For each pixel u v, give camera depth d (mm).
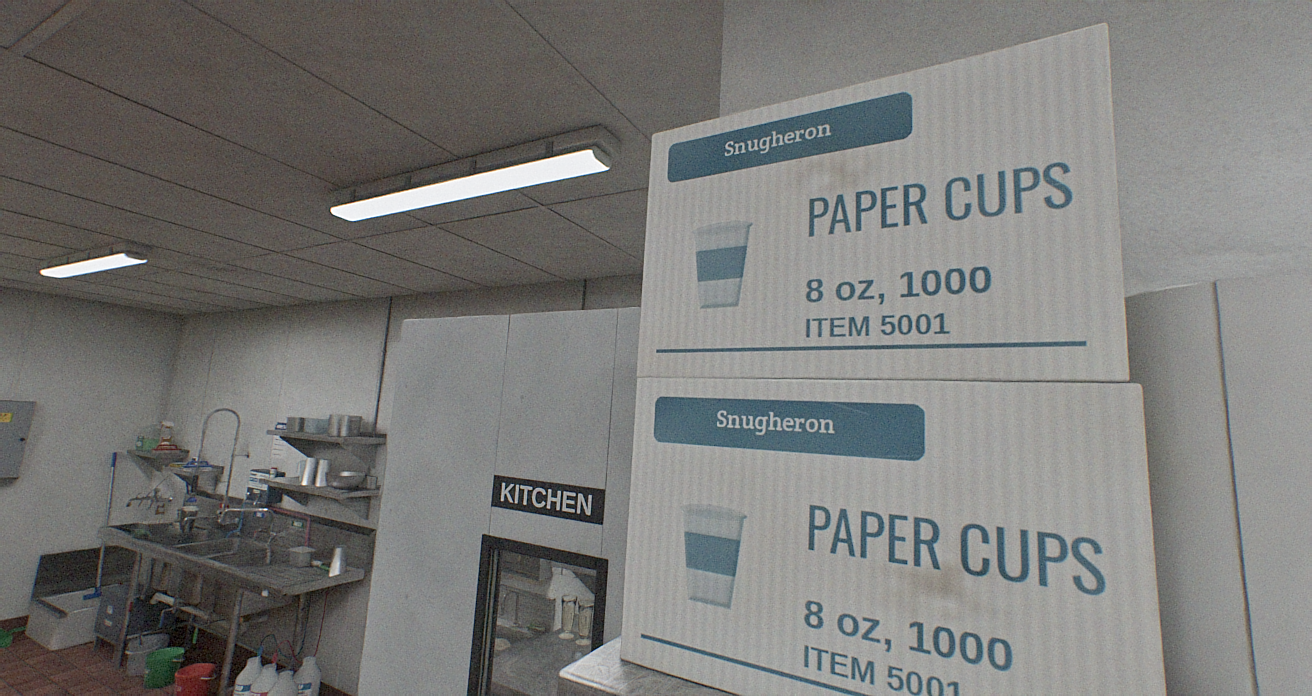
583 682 358
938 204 334
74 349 4804
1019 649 282
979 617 292
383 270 3225
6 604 4466
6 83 1471
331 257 3002
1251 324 344
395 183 1875
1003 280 311
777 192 390
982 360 310
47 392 4664
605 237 2422
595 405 999
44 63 1368
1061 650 274
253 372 4695
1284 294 339
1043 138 312
